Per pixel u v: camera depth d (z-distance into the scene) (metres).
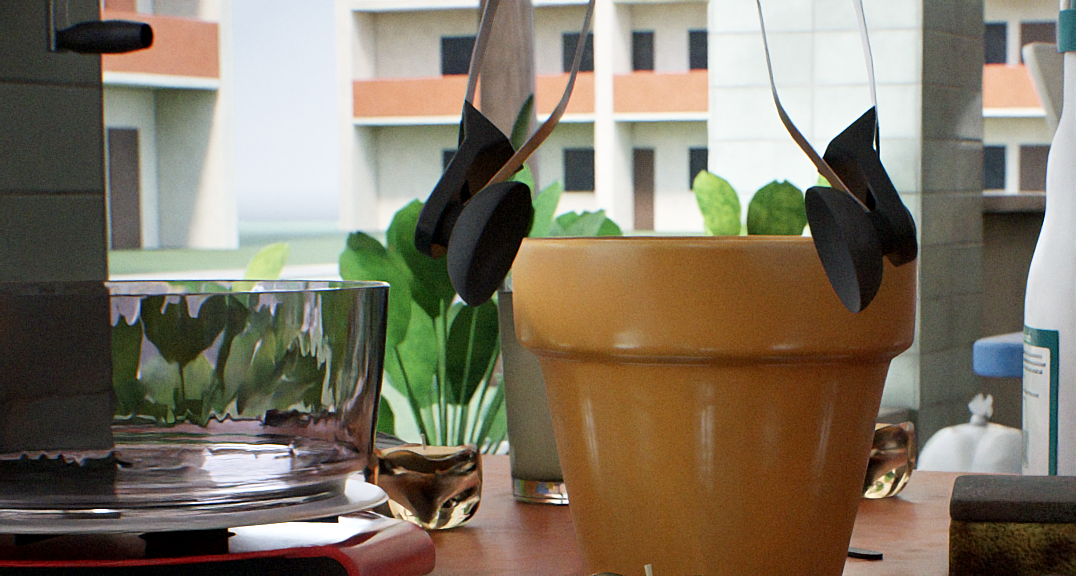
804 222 4.601
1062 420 1.150
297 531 0.976
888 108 4.899
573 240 0.887
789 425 0.895
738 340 0.874
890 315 0.904
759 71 4.979
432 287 3.395
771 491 0.901
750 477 0.897
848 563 1.053
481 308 3.532
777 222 4.588
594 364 0.896
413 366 3.521
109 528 0.878
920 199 4.901
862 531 1.153
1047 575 0.950
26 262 2.401
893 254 0.794
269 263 3.090
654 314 0.874
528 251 0.906
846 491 0.924
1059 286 1.146
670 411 0.890
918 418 4.959
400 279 3.346
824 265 0.811
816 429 0.902
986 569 0.991
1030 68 5.405
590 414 0.906
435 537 1.136
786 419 0.894
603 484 0.912
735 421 0.889
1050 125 5.400
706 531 0.902
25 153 2.391
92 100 2.482
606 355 0.887
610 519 0.915
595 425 0.906
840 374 0.900
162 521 0.887
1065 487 1.032
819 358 0.887
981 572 0.991
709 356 0.876
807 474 0.905
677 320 0.873
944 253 5.054
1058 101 5.421
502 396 3.660
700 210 4.443
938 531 1.152
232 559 0.892
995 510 0.987
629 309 0.877
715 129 5.026
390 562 0.942
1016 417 5.970
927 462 3.535
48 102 2.419
